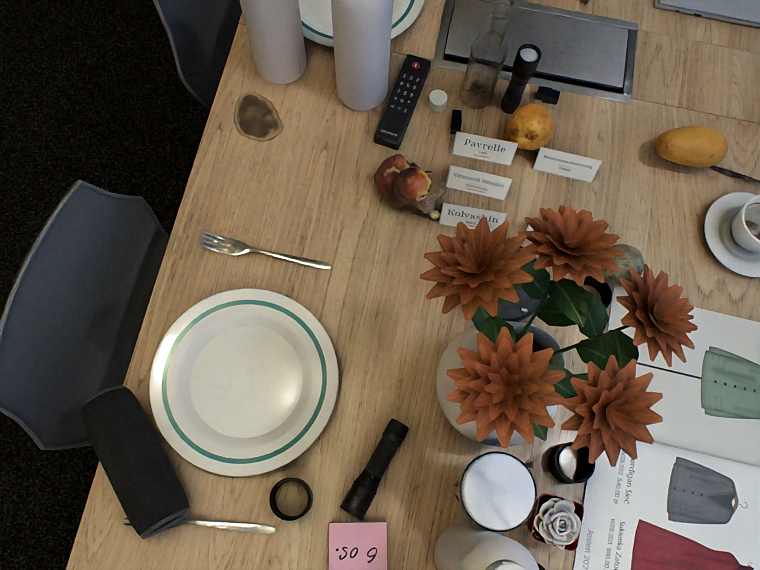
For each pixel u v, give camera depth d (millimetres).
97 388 1085
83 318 1025
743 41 1086
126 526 841
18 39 1912
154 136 1830
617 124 1033
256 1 857
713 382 912
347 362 911
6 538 1516
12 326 874
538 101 1041
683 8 1087
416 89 1017
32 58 1894
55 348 968
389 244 964
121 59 1900
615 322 935
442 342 923
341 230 968
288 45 953
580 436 515
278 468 868
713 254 973
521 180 1000
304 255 955
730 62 1073
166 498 788
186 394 882
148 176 1794
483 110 1034
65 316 980
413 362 914
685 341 532
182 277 941
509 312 904
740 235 930
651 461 873
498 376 484
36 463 1567
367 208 979
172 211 1765
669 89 1054
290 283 942
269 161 998
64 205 904
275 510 818
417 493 863
